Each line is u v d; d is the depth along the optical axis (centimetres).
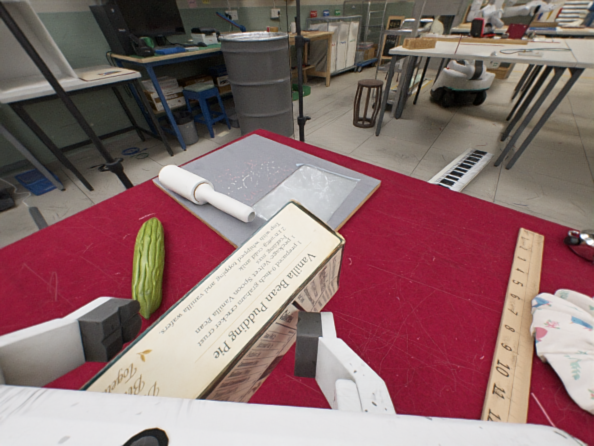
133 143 239.5
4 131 143.2
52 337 7.2
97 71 172.7
